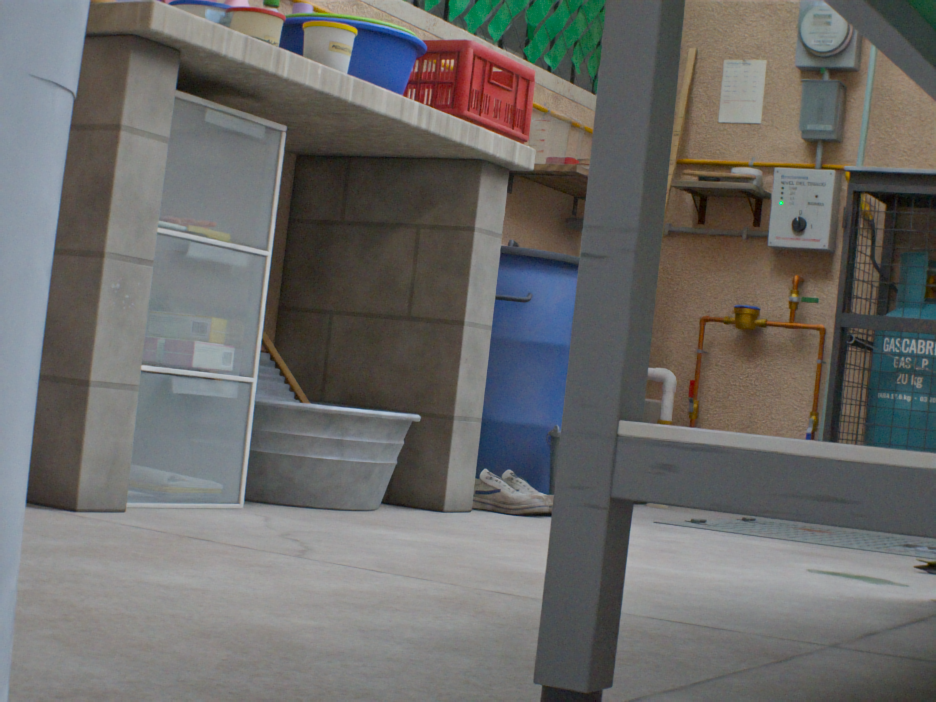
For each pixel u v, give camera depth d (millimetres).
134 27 2529
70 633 1408
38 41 366
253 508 3039
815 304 5174
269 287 3728
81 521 2403
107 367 2569
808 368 5168
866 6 1809
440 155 3542
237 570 2035
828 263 5164
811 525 4544
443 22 4286
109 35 2582
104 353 2561
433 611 1860
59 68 373
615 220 1317
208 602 1716
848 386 4647
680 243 5413
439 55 3411
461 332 3521
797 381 5182
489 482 3716
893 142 5091
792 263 5222
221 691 1236
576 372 1322
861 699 1522
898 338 4687
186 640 1454
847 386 4649
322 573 2114
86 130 2585
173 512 2750
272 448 3167
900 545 4013
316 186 3734
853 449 1209
